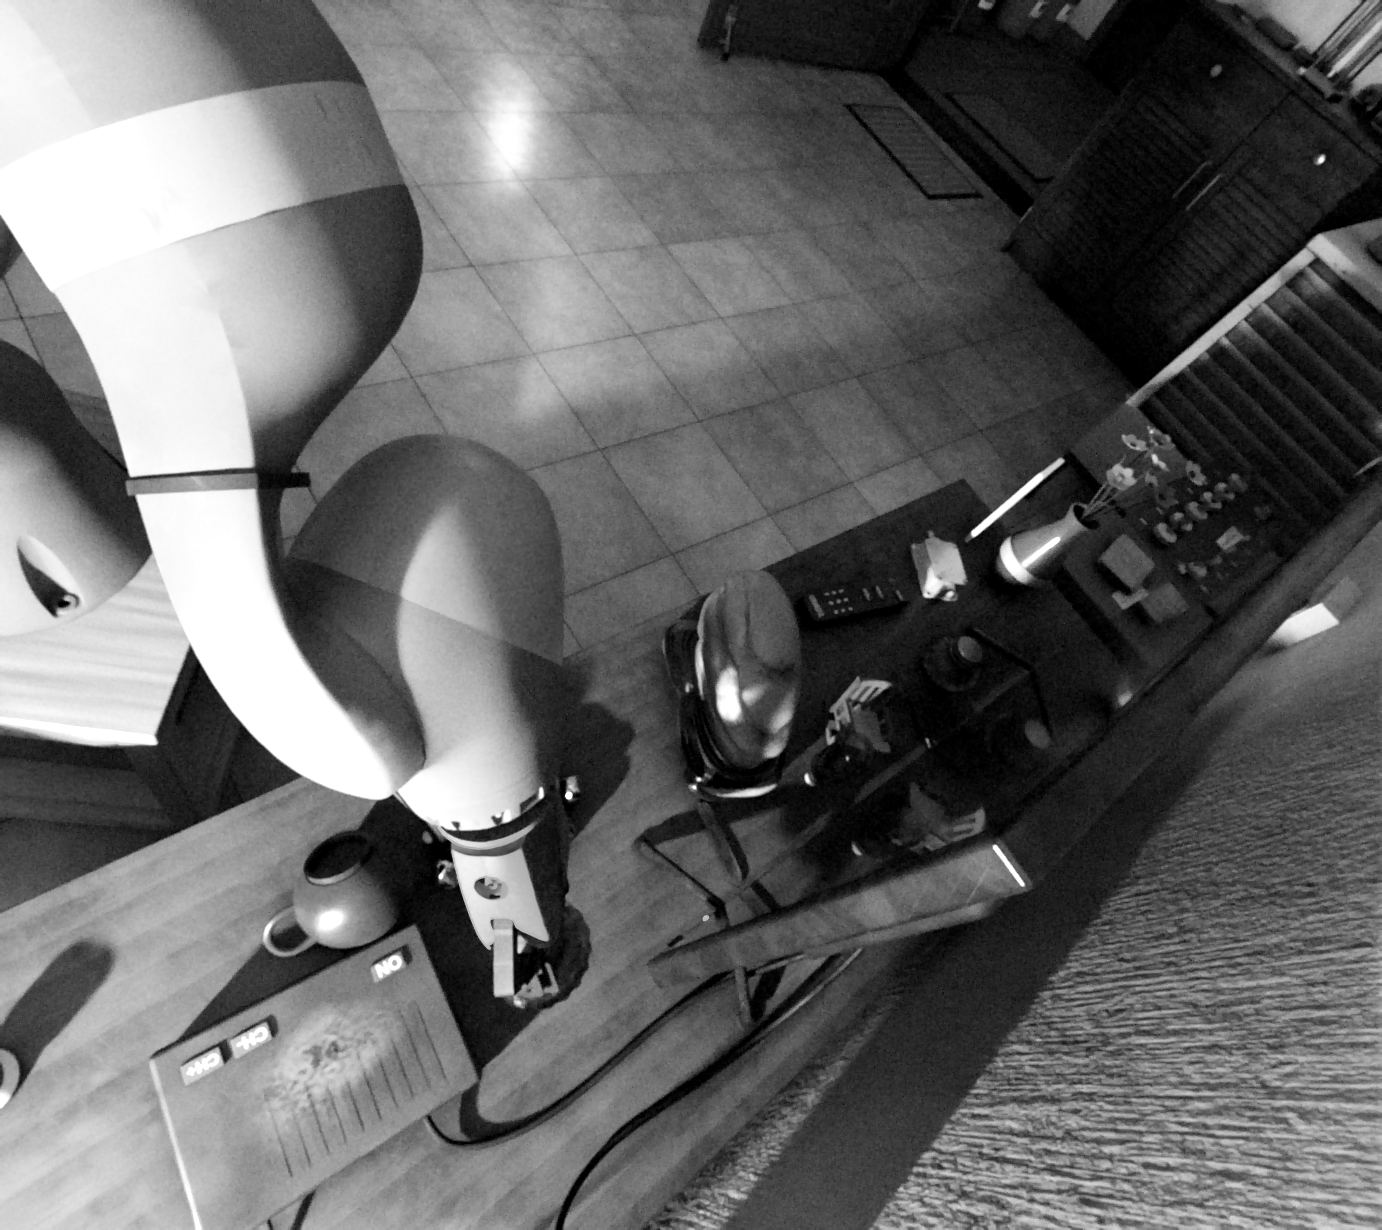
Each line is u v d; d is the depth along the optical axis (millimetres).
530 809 457
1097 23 4620
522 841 445
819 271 2458
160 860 609
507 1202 578
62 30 214
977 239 2984
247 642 289
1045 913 720
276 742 319
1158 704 368
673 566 1648
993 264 2924
